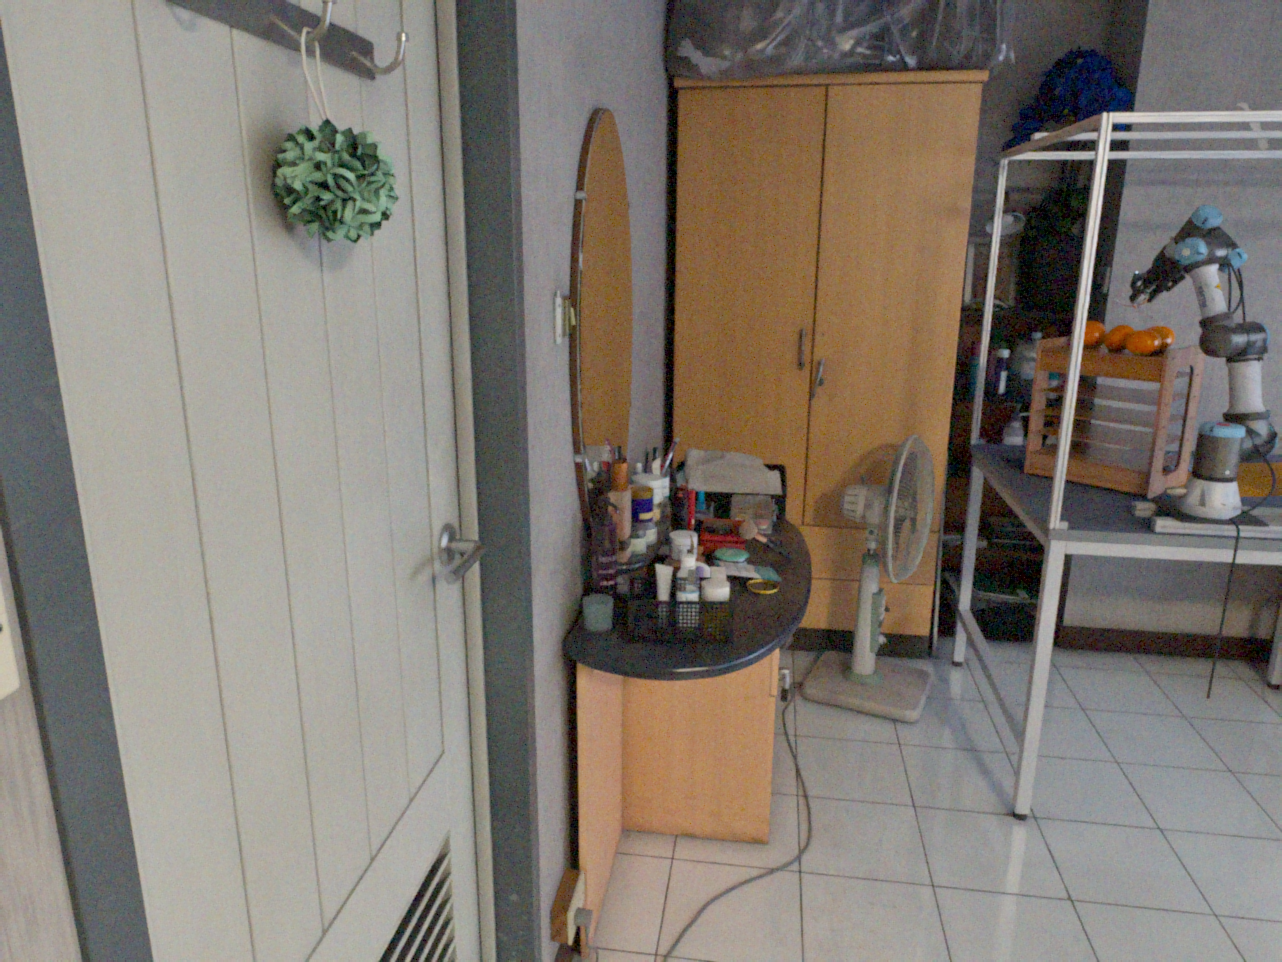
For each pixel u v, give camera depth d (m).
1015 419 3.293
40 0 0.558
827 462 3.013
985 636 3.269
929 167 2.736
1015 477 2.520
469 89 1.194
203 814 0.759
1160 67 2.749
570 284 1.610
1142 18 2.756
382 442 1.078
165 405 0.689
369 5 0.995
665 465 2.191
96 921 0.502
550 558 1.551
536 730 1.507
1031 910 1.978
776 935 1.902
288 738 0.892
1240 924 1.941
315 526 0.927
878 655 3.175
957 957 1.847
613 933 1.904
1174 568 3.128
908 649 3.153
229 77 0.750
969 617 2.975
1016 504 2.394
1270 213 2.806
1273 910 1.982
